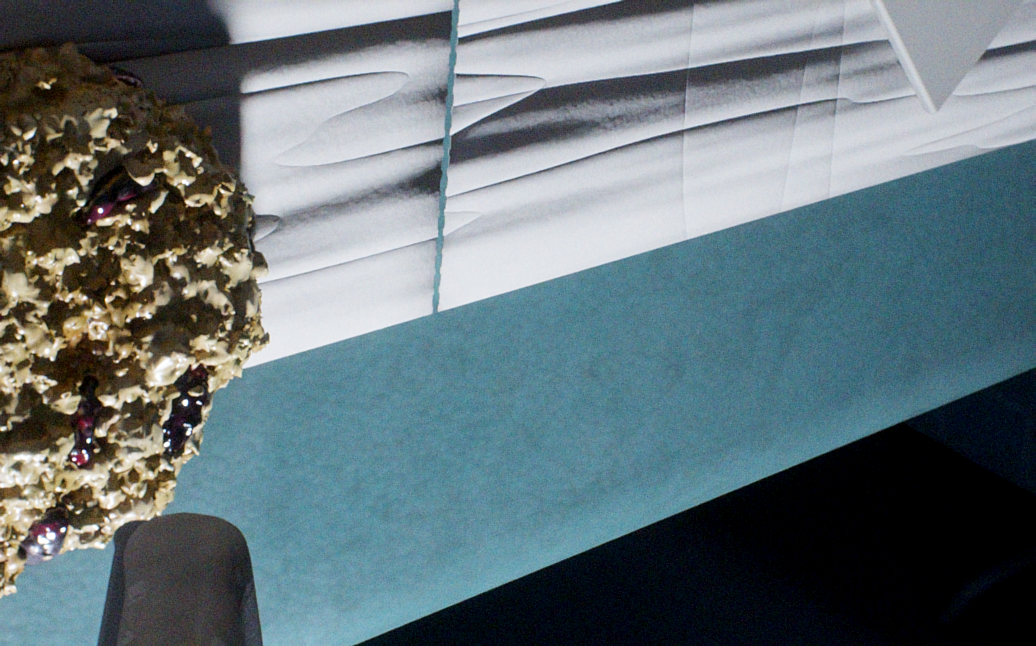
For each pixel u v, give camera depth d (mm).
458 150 290
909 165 366
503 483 331
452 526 327
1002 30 369
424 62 279
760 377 367
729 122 327
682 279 340
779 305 362
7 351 234
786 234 355
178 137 245
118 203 239
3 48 234
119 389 247
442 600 339
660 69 311
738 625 1128
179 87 253
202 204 247
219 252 251
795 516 1188
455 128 287
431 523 323
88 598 281
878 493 1218
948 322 403
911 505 1207
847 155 352
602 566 1216
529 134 298
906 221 378
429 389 310
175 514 192
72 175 234
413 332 302
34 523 250
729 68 322
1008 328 420
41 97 230
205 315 253
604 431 343
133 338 246
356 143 276
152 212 243
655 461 357
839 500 1208
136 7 244
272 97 263
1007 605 1112
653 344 342
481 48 285
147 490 260
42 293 234
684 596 1160
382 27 271
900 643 1074
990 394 912
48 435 241
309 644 318
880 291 382
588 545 361
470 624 1355
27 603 274
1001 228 402
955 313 404
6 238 229
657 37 308
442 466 319
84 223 236
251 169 266
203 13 251
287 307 280
